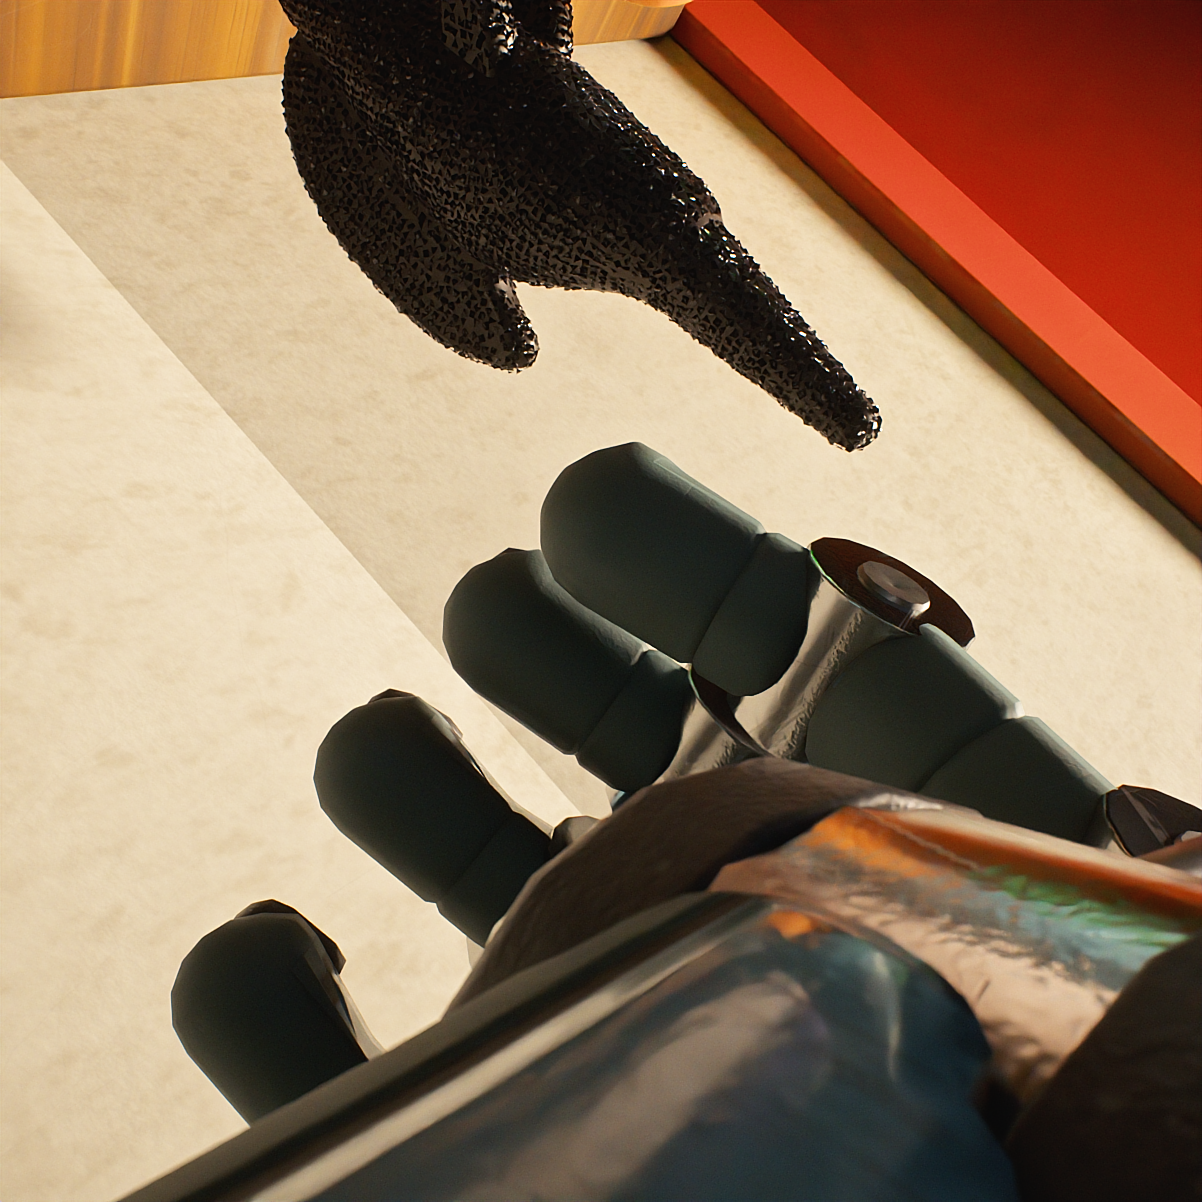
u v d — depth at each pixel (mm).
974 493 417
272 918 106
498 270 264
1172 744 379
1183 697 398
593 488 100
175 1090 170
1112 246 637
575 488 101
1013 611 384
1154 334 617
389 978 204
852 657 94
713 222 242
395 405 314
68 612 217
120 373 273
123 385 270
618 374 366
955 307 498
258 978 100
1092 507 448
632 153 240
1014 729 86
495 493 311
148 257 305
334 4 262
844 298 460
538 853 113
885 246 504
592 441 341
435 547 290
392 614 271
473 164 248
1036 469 447
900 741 88
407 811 112
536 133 242
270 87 373
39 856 182
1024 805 81
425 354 331
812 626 96
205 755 213
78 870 184
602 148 240
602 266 246
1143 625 414
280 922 105
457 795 113
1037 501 433
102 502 241
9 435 239
